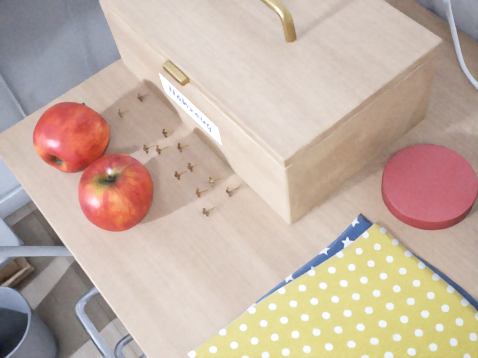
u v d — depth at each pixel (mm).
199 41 558
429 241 551
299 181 524
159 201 602
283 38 549
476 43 661
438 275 533
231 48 550
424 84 563
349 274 542
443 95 631
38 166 639
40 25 1229
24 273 1407
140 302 551
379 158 601
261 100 516
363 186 587
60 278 1407
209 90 528
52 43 1275
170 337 531
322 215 576
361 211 574
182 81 541
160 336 533
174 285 556
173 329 535
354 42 538
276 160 494
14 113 1331
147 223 591
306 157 504
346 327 518
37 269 1425
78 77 1377
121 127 654
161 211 596
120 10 590
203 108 563
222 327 531
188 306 544
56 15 1238
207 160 621
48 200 616
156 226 588
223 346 521
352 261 547
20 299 1223
